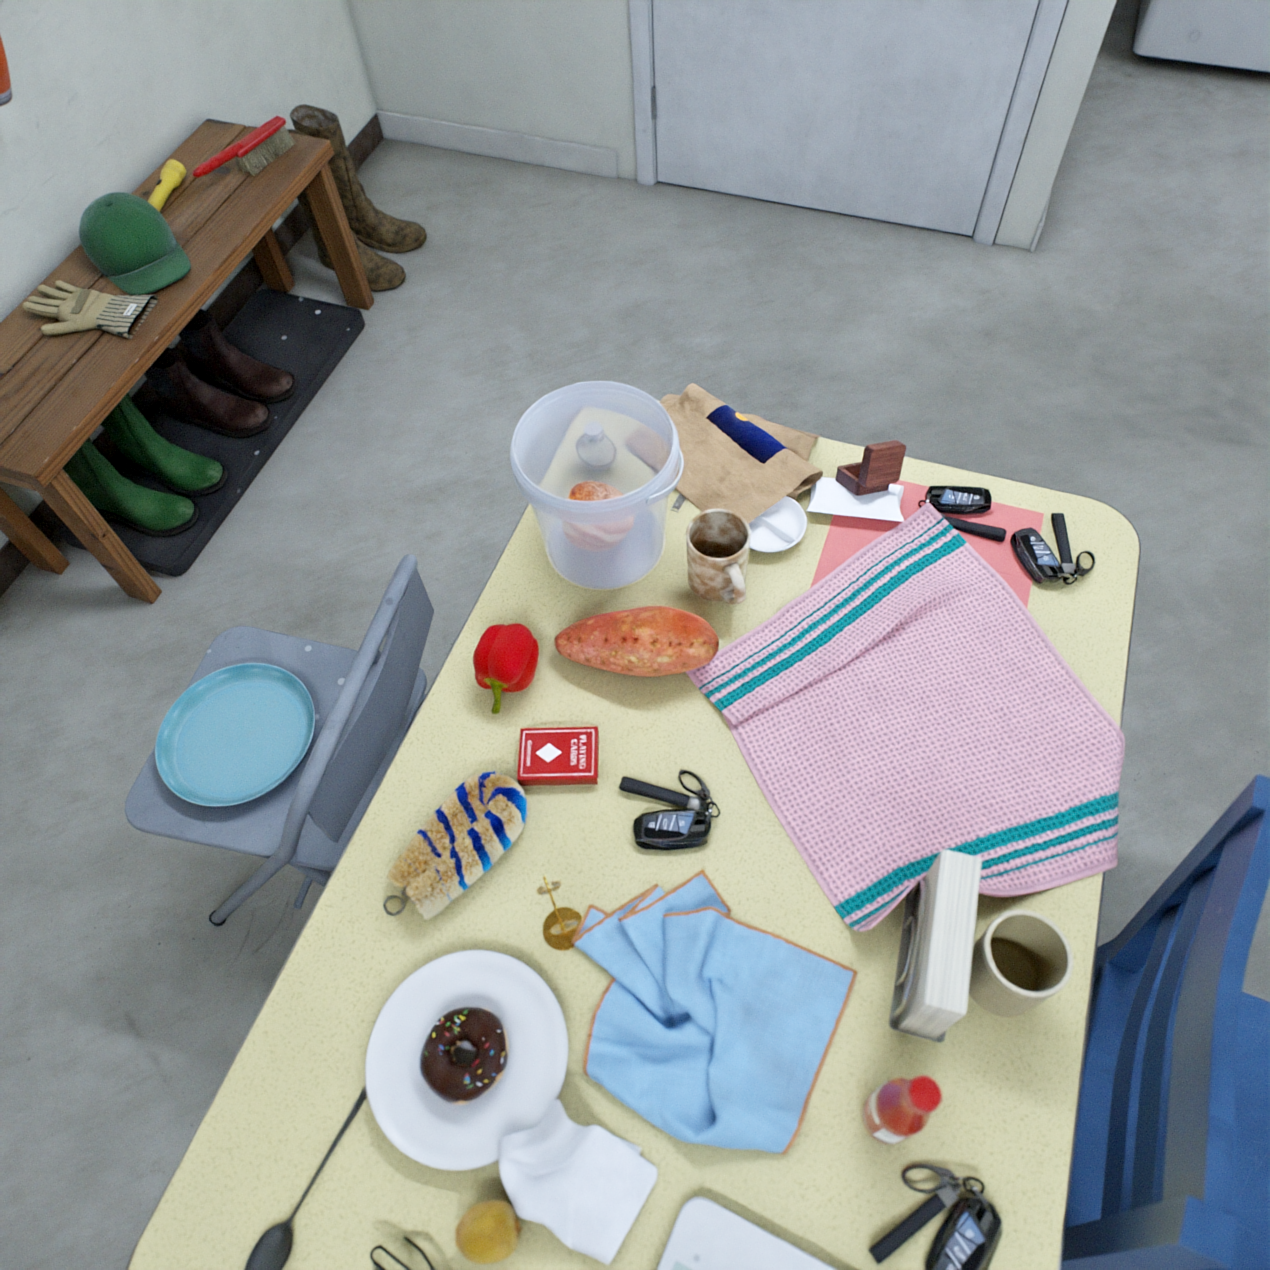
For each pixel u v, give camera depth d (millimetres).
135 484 2250
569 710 1171
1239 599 2091
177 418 2454
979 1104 927
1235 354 2479
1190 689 1982
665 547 1295
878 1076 943
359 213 2789
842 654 1178
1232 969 796
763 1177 902
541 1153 881
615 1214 878
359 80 2976
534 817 1100
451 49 2836
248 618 2178
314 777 1114
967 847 1058
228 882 1855
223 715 1520
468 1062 961
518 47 2759
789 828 1078
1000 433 2372
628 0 2548
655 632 1123
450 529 2288
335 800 1198
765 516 1305
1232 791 1864
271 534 2304
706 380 2513
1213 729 1933
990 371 2485
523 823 1074
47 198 2087
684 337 2602
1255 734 1924
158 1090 1664
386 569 2234
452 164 3071
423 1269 876
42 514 2286
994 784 1094
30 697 2094
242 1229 899
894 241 2776
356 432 2469
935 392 2455
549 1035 965
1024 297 2627
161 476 2332
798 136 2695
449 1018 953
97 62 2113
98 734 2038
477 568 2224
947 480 1334
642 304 2680
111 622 2189
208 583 2235
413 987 991
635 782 1104
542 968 1012
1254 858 844
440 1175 915
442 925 1040
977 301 2627
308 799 1120
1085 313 2583
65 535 2277
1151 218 2780
